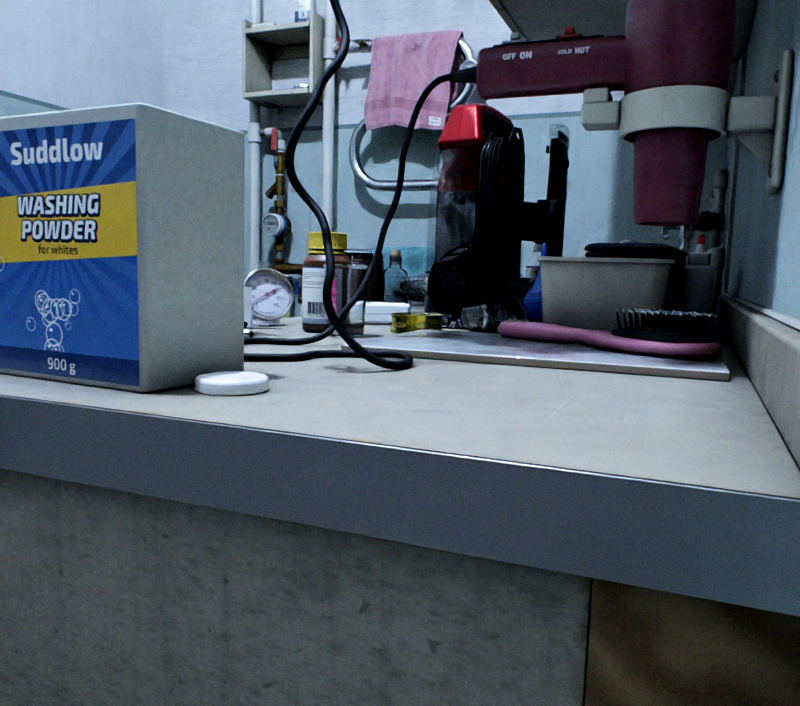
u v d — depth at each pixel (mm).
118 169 363
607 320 735
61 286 390
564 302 745
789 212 472
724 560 233
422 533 275
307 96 2077
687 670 254
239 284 430
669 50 526
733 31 536
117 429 329
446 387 423
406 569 294
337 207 2196
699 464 262
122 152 361
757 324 457
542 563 257
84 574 366
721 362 537
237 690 335
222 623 334
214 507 312
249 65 2124
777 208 548
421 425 315
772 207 588
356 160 2063
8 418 357
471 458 264
